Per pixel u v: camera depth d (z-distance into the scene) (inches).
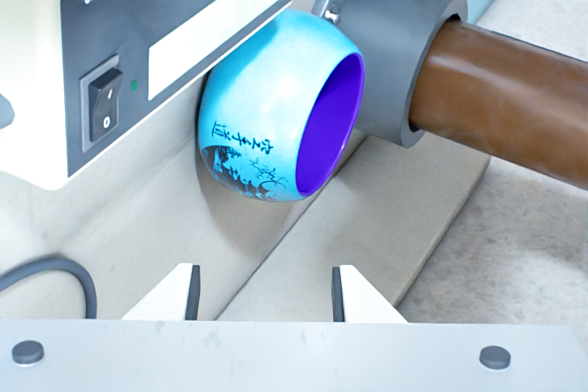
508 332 8.37
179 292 10.15
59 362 7.89
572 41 41.62
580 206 34.30
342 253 30.75
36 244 18.79
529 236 33.07
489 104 26.68
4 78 14.17
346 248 30.91
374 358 8.03
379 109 27.49
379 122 27.86
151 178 21.90
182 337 8.20
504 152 27.31
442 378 7.83
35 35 13.48
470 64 26.87
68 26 13.64
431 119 27.70
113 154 20.07
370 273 30.23
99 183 20.00
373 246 31.06
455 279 31.44
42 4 13.18
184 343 8.13
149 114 16.71
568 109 26.03
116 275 22.15
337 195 32.62
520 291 31.27
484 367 7.96
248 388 7.68
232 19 17.90
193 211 24.52
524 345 8.22
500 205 34.06
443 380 7.81
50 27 13.45
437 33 27.41
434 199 32.80
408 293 30.88
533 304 30.91
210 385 7.70
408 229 31.71
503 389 7.74
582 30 42.27
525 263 32.16
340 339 8.23
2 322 8.31
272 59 21.39
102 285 21.74
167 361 7.93
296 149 21.59
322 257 30.57
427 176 33.60
